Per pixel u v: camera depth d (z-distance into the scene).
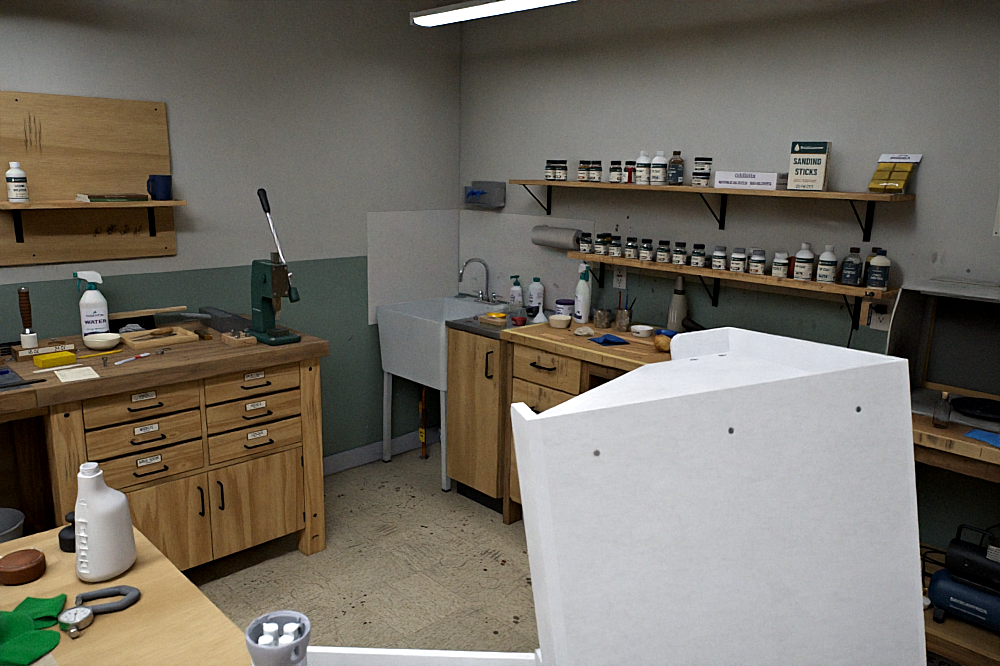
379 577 2.946
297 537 3.124
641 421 0.856
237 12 3.166
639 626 0.880
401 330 3.751
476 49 3.941
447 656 1.095
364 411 3.994
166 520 2.643
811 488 0.898
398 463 4.069
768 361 1.218
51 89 2.746
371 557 3.093
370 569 3.002
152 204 2.881
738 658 0.904
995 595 2.087
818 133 2.748
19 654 1.036
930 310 2.401
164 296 3.160
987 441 1.986
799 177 2.658
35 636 1.087
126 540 1.255
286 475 2.952
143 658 1.052
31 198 2.746
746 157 2.959
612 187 3.147
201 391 2.654
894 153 2.575
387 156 3.815
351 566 3.021
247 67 3.236
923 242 2.549
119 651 1.066
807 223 2.822
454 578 2.951
